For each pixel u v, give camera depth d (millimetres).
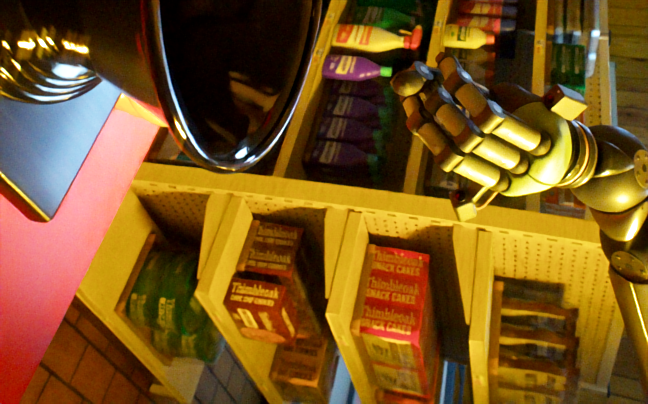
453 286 1886
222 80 257
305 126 1976
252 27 275
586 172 596
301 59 277
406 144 2270
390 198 1658
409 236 1734
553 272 1700
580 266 1648
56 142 246
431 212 1622
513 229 1571
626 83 5027
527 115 560
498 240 1648
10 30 206
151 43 165
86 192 435
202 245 1665
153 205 1912
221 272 1642
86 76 241
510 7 2299
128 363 2179
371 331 1594
